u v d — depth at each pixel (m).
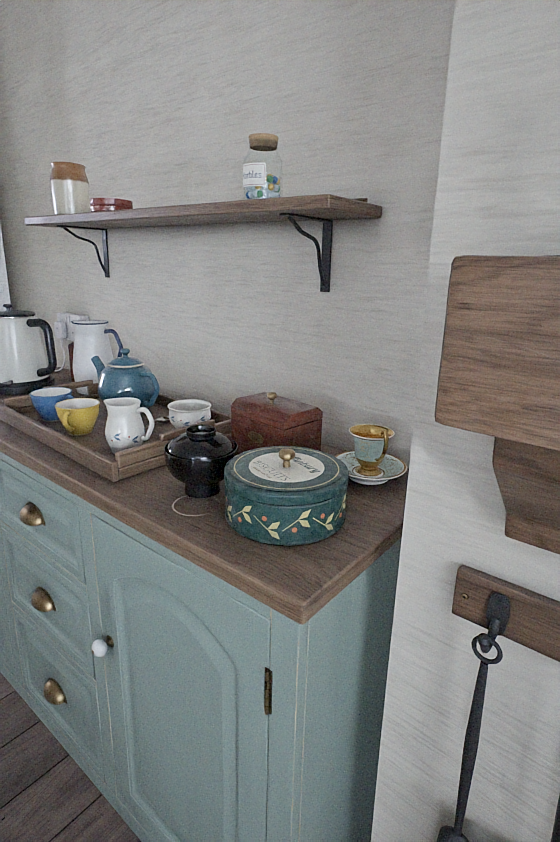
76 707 1.094
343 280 0.979
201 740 0.782
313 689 0.644
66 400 1.059
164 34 1.145
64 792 1.188
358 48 0.866
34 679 1.236
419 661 0.618
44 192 1.611
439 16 0.776
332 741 0.728
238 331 1.186
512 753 0.563
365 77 0.869
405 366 0.932
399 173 0.865
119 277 1.444
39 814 1.141
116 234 1.412
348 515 0.756
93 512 0.851
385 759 0.688
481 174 0.463
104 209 1.161
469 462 0.526
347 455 0.937
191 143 1.160
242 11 1.000
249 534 0.676
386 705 0.667
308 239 1.011
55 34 1.404
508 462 0.381
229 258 1.157
